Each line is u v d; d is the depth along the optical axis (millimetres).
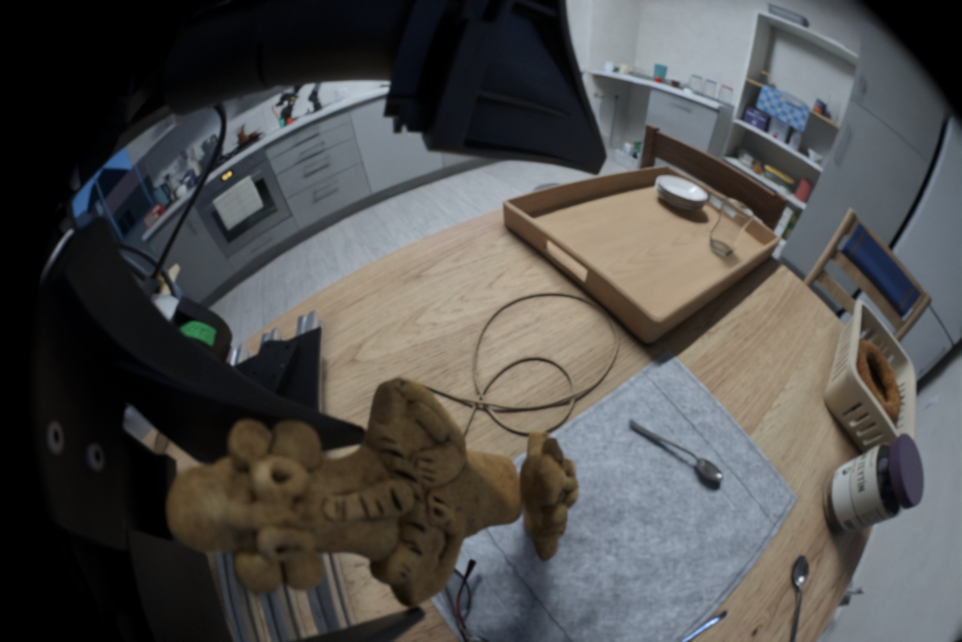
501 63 70
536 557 239
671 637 195
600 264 421
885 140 457
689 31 1195
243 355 317
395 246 1667
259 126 1154
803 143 1222
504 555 239
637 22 1412
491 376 332
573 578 229
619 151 2309
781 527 239
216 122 832
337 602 188
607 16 1312
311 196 1558
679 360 345
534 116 94
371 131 1477
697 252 453
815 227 1257
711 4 805
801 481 263
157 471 50
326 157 1421
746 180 492
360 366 337
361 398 316
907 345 887
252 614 169
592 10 1232
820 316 406
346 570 223
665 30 1335
